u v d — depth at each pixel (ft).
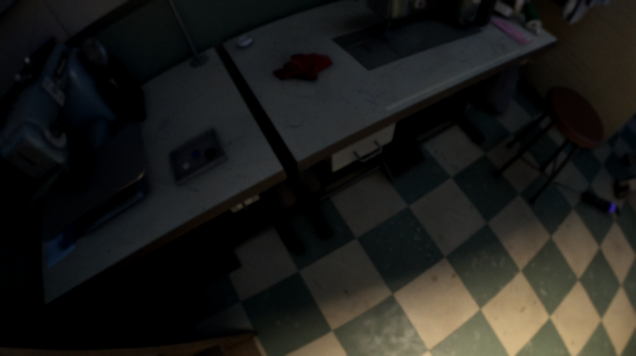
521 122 4.665
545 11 3.314
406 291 3.514
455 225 3.868
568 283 3.132
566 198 3.801
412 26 2.326
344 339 3.300
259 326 3.466
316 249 3.923
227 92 2.063
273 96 1.980
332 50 2.196
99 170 1.446
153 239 1.527
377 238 3.913
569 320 2.856
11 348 0.470
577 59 3.237
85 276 1.432
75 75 1.385
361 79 1.988
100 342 1.767
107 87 1.606
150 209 1.629
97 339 1.753
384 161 4.024
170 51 2.251
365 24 2.378
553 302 3.056
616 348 2.355
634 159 3.604
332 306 3.525
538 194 3.647
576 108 2.559
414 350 3.121
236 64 2.235
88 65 1.484
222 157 1.701
